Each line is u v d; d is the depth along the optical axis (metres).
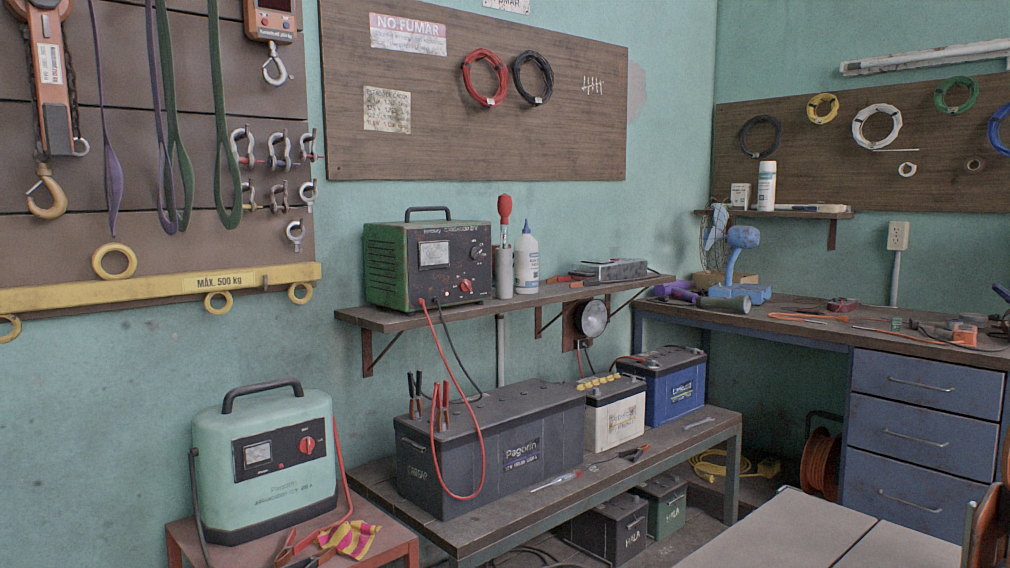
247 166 1.493
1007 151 2.066
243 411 1.420
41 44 1.175
